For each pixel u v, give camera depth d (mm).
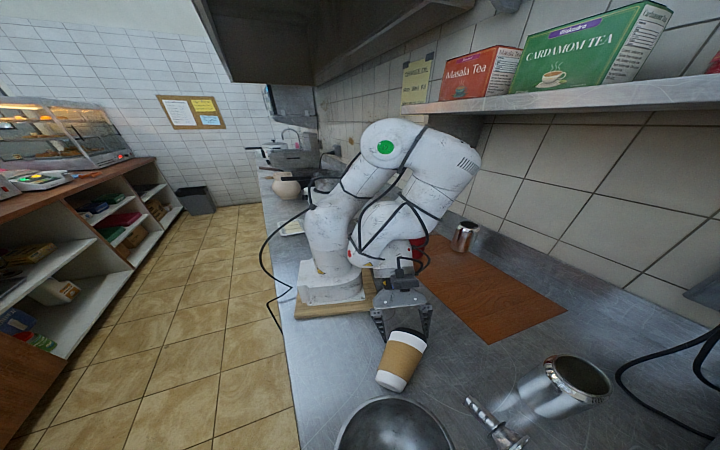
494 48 394
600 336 441
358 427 288
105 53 2058
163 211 2757
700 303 351
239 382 1079
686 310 386
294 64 1701
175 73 2293
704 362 381
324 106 1815
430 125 566
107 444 873
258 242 2319
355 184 457
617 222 433
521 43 488
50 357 1033
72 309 1390
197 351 1225
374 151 284
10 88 1989
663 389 354
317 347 421
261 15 1425
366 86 1130
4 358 884
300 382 365
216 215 2980
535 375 311
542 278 593
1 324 1130
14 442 879
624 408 331
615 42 270
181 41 2177
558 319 479
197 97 2456
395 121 268
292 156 1782
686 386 358
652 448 291
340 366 388
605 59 282
